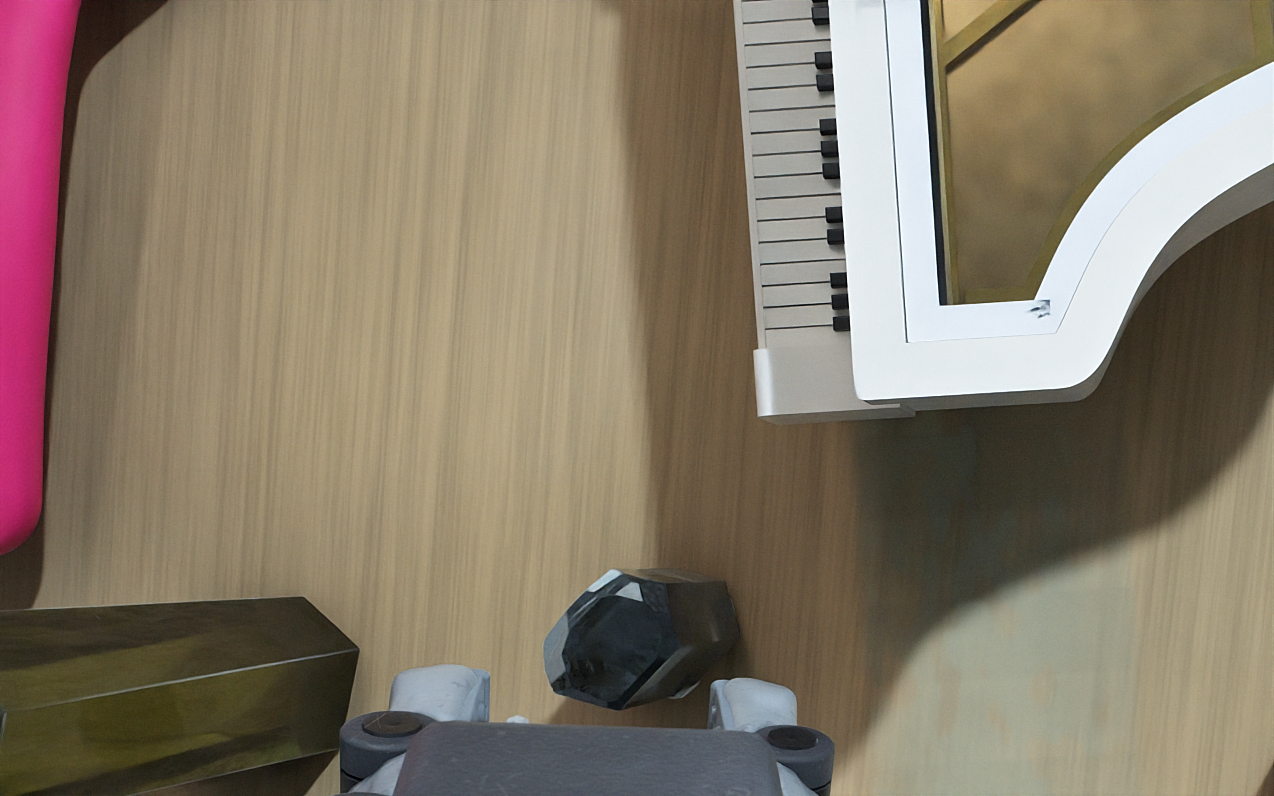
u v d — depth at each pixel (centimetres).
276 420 30.2
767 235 24.9
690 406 29.9
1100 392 29.7
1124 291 21.9
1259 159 21.7
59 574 30.5
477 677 22.6
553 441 30.1
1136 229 21.8
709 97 29.5
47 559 30.5
